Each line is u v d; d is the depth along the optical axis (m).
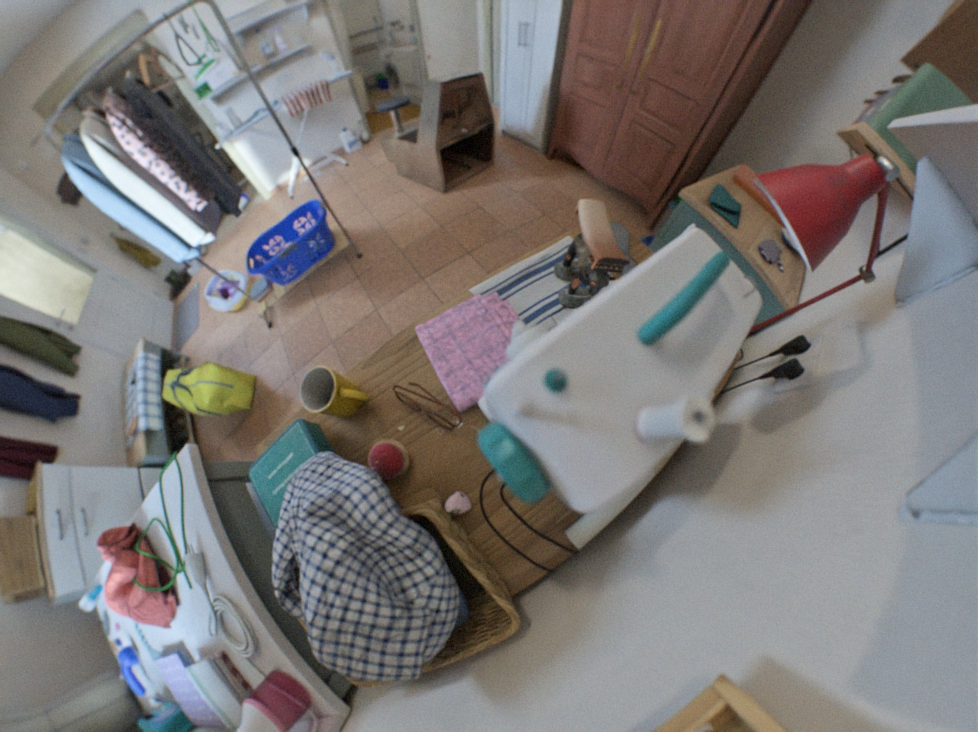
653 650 0.131
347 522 0.238
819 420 0.175
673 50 0.495
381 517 0.240
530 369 0.161
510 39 0.977
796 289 0.390
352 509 0.242
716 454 0.338
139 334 0.950
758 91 0.497
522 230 1.507
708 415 0.104
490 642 0.224
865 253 0.191
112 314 0.691
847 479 0.097
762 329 0.507
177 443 0.933
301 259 1.173
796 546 0.107
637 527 0.348
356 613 0.161
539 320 0.485
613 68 0.791
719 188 0.464
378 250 1.469
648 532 0.315
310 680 0.171
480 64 1.767
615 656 0.150
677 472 0.396
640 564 0.264
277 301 1.377
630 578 0.252
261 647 0.175
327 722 0.126
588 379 0.157
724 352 0.163
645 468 0.141
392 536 0.235
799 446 0.185
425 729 0.125
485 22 1.228
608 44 0.673
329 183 1.773
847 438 0.121
